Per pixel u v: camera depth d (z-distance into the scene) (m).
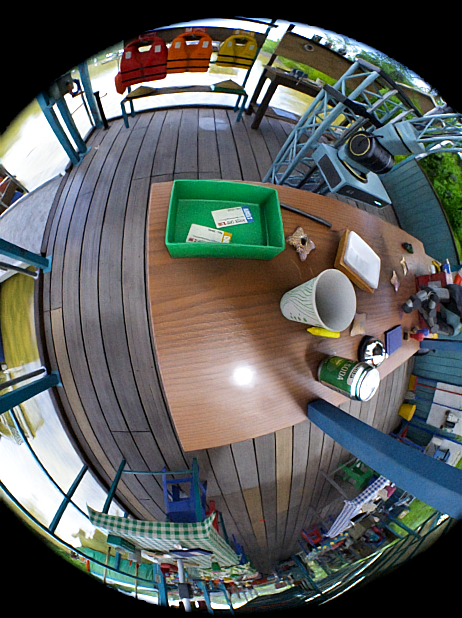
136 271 0.979
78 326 0.866
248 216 0.276
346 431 0.197
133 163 0.922
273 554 1.327
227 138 1.121
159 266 0.246
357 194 0.425
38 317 0.711
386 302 0.379
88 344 0.886
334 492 1.500
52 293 0.792
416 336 0.367
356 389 0.208
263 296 0.286
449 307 0.187
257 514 1.182
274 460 1.213
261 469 1.183
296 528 1.379
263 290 0.286
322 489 1.425
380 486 0.732
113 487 0.565
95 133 0.721
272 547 1.290
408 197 1.379
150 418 0.984
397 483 0.079
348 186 0.385
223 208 0.266
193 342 0.258
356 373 0.217
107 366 0.926
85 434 0.820
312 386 0.311
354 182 0.374
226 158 1.121
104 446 0.861
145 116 0.874
